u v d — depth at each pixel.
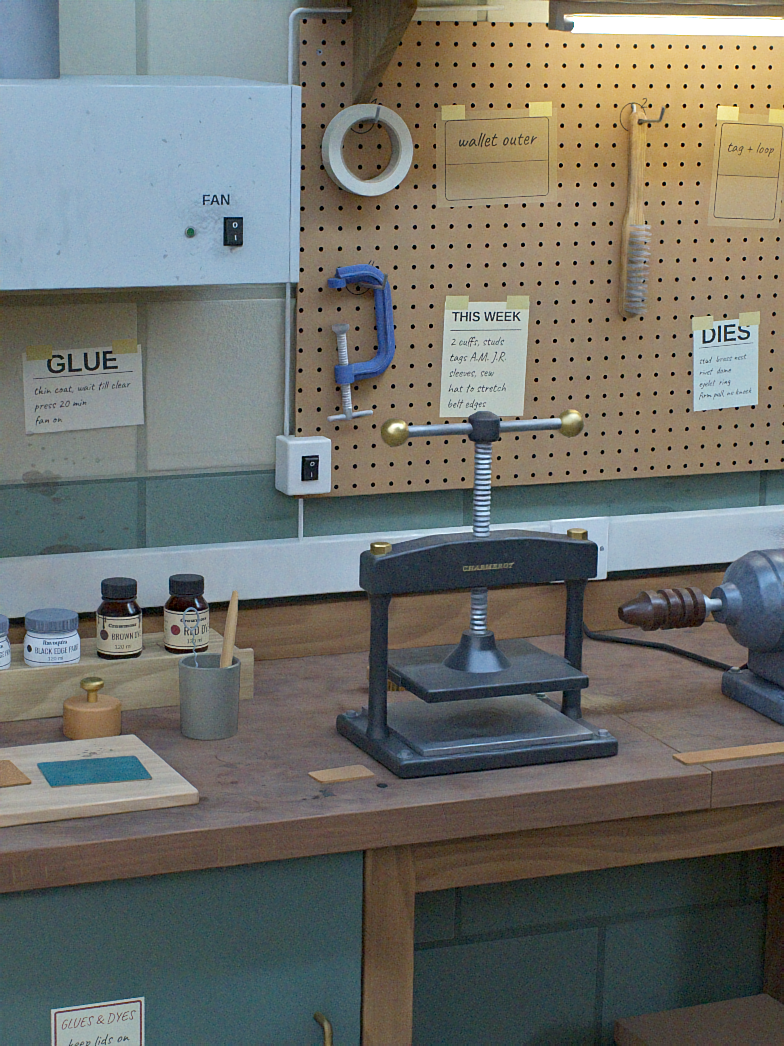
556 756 2.804
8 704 2.919
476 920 3.438
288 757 2.810
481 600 2.832
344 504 3.237
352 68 3.095
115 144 2.717
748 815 2.884
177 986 2.630
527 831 2.774
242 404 3.155
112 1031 2.612
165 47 3.025
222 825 2.578
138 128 2.723
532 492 3.340
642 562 3.385
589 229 3.265
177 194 2.755
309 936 2.679
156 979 2.620
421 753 2.752
